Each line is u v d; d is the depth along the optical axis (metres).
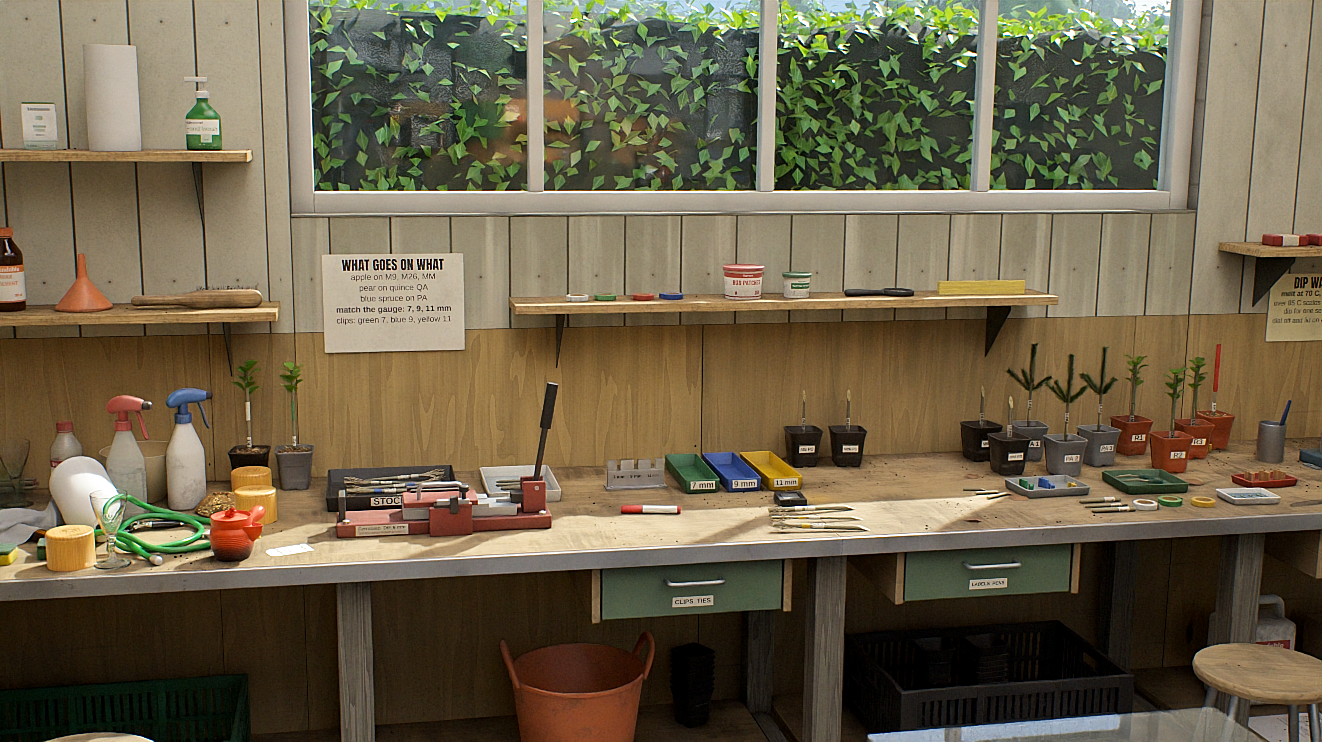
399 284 3.594
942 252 3.876
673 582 3.141
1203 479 3.703
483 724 3.736
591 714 3.358
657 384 3.781
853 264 3.832
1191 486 3.632
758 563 3.173
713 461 3.780
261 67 3.445
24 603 3.552
